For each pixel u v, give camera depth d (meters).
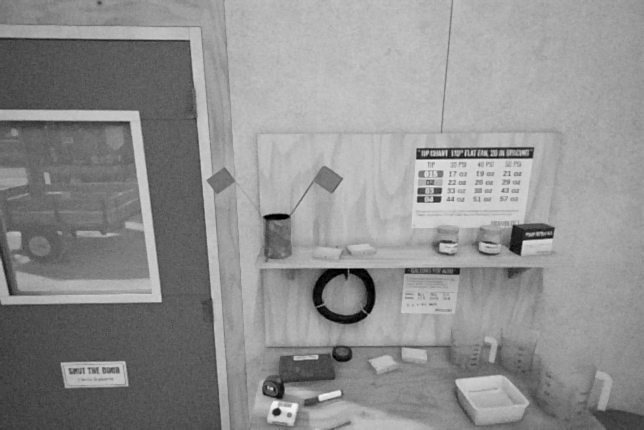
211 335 1.543
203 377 1.593
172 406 1.627
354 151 1.337
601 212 1.425
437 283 1.470
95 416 1.635
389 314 1.503
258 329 1.537
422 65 1.286
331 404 1.235
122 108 1.313
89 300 1.491
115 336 1.539
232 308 1.511
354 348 1.526
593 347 1.572
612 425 1.471
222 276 1.476
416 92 1.308
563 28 1.262
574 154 1.369
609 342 1.566
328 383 1.330
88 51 1.266
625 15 1.255
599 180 1.394
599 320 1.540
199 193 1.392
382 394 1.278
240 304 1.507
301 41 1.263
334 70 1.287
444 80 1.299
